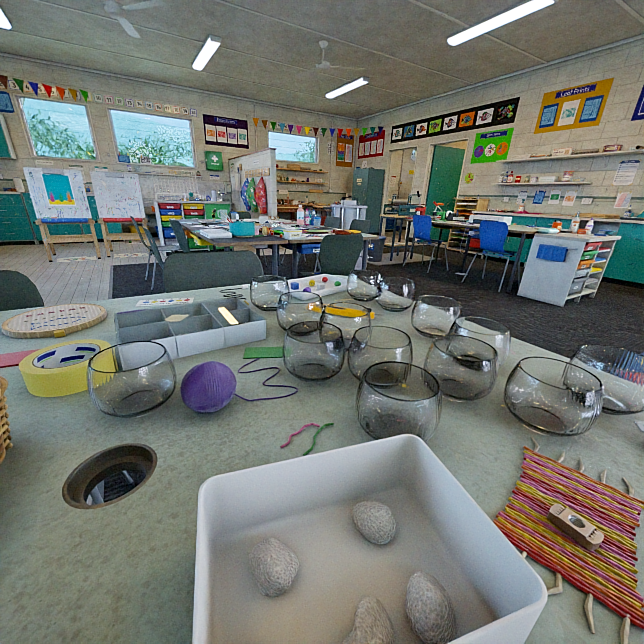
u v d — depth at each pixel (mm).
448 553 240
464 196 6177
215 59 4949
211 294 862
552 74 4657
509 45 4188
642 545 258
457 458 339
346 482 269
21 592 215
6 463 315
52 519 263
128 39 4388
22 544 244
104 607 209
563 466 328
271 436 362
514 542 253
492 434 376
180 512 272
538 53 4402
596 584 227
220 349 559
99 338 586
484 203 5744
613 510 283
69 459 322
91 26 4071
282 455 336
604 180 4370
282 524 260
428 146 6672
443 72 5160
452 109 6074
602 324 2680
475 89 5640
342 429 376
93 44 4575
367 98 6631
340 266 2200
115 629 198
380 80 5599
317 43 4324
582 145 4506
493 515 279
